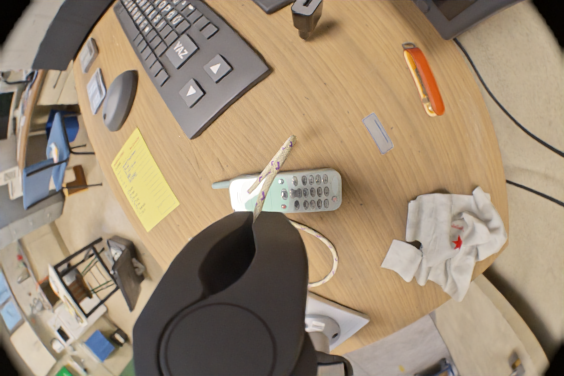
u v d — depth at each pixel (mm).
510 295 248
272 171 135
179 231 283
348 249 255
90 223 1401
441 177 212
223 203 260
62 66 189
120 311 1786
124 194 283
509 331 145
